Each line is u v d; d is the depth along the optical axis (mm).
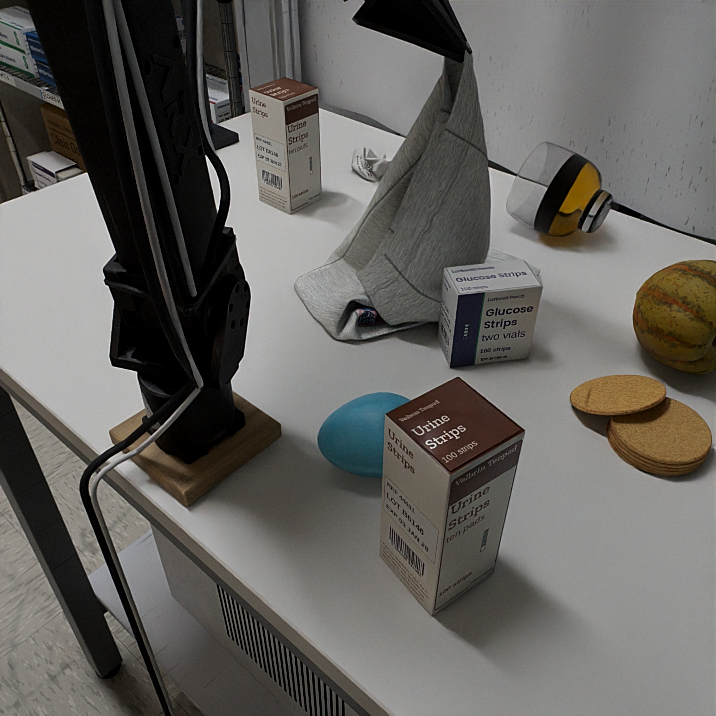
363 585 436
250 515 476
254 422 522
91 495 481
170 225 364
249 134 965
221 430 495
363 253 656
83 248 737
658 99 730
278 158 758
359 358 602
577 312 654
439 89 539
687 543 460
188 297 408
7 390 662
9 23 2005
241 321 470
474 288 551
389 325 632
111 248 737
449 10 506
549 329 634
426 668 396
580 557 452
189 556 524
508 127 859
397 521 407
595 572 443
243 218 787
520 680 391
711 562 449
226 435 506
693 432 512
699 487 496
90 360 599
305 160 772
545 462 513
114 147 290
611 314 651
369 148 931
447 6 505
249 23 1315
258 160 783
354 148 931
